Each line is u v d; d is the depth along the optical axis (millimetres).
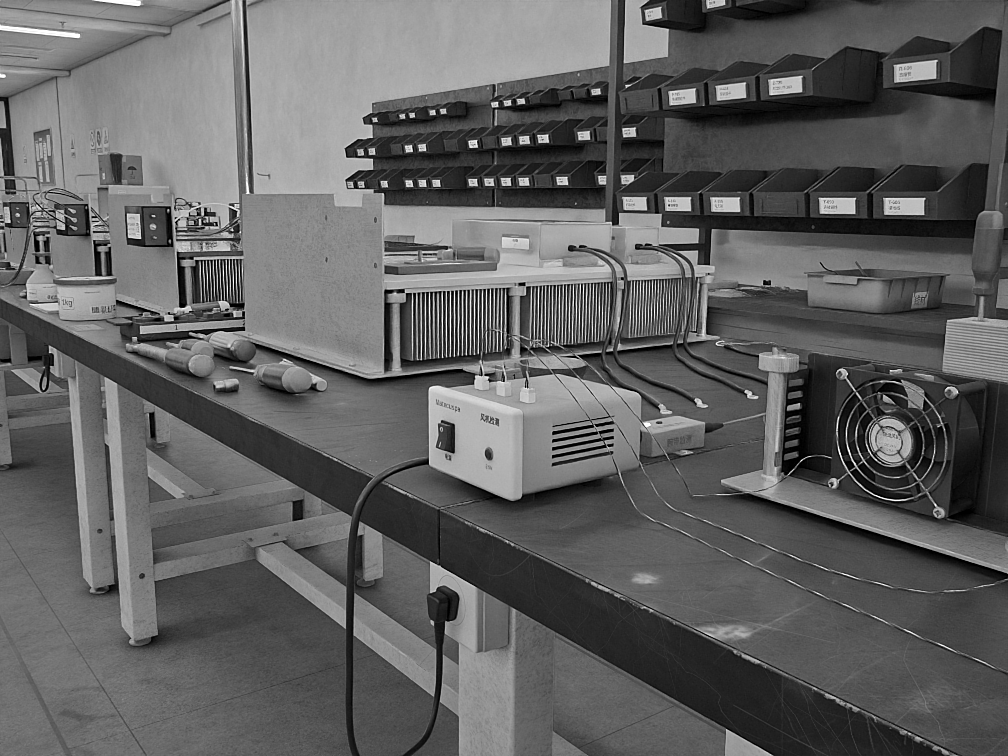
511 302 1310
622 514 691
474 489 748
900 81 2615
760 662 470
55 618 2347
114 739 1825
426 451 860
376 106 6222
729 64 3486
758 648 484
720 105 3165
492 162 5307
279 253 1408
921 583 570
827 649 484
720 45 3510
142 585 2163
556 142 4537
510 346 1325
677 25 3538
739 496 737
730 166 3530
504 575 639
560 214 4886
